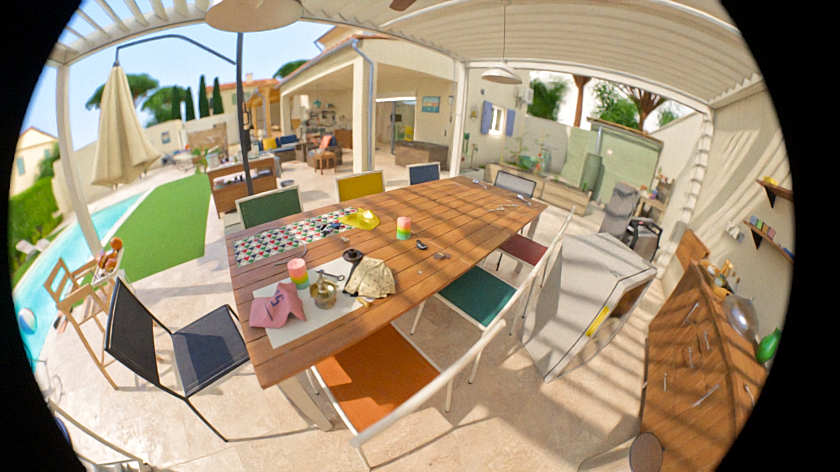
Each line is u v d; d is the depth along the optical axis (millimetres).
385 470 697
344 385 740
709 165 955
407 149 5580
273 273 846
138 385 633
